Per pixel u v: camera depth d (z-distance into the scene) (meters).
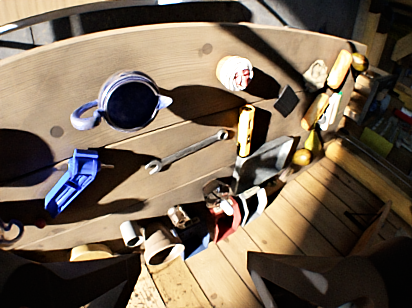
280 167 0.730
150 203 0.480
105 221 0.428
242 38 0.349
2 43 0.580
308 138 0.792
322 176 1.054
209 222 0.677
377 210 0.837
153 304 0.549
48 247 0.367
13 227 0.285
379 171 0.855
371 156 0.921
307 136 0.797
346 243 0.714
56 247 0.382
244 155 0.526
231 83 0.347
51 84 0.221
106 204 0.401
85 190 0.350
